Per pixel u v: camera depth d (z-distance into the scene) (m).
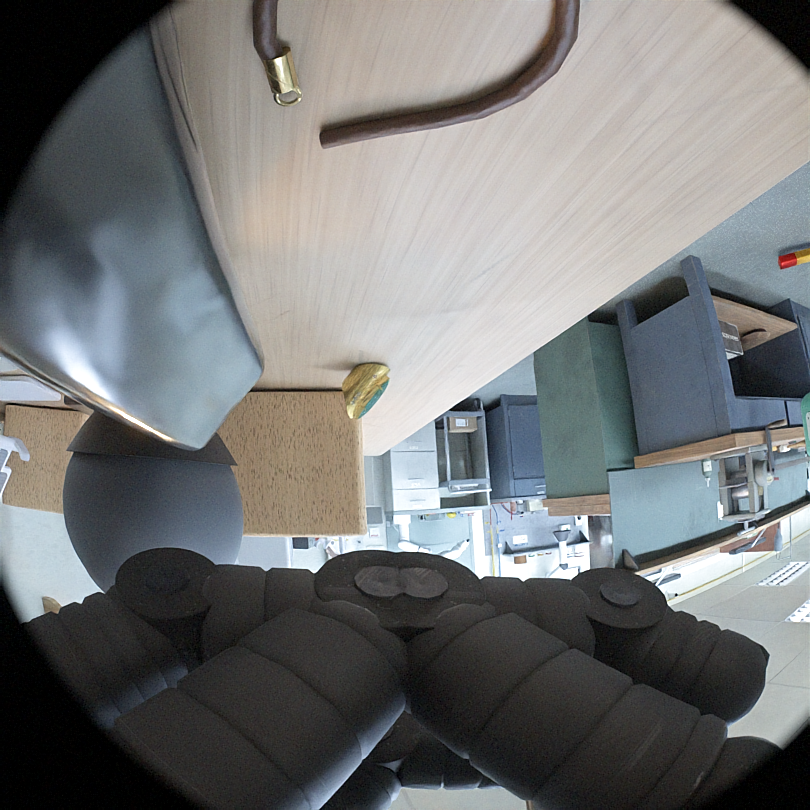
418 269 0.166
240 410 0.299
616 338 2.088
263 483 0.291
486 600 0.054
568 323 0.229
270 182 0.107
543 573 4.100
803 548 5.108
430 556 0.062
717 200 0.118
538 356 2.480
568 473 2.170
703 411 1.529
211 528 0.177
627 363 1.983
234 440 0.293
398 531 3.638
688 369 1.609
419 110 0.088
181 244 0.059
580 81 0.078
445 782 0.056
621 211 0.131
